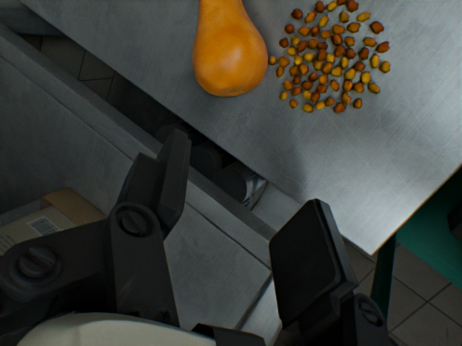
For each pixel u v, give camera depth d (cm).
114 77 80.9
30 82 43.2
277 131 34.7
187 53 36.6
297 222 13.7
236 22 28.5
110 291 6.8
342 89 30.8
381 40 28.3
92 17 40.8
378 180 31.7
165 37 37.2
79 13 41.5
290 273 12.8
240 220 35.3
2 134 49.3
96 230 8.0
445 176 29.2
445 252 95.0
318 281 11.3
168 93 39.2
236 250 36.6
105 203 43.8
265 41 32.5
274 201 75.7
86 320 5.4
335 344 10.6
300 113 33.1
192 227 38.4
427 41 26.9
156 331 5.7
